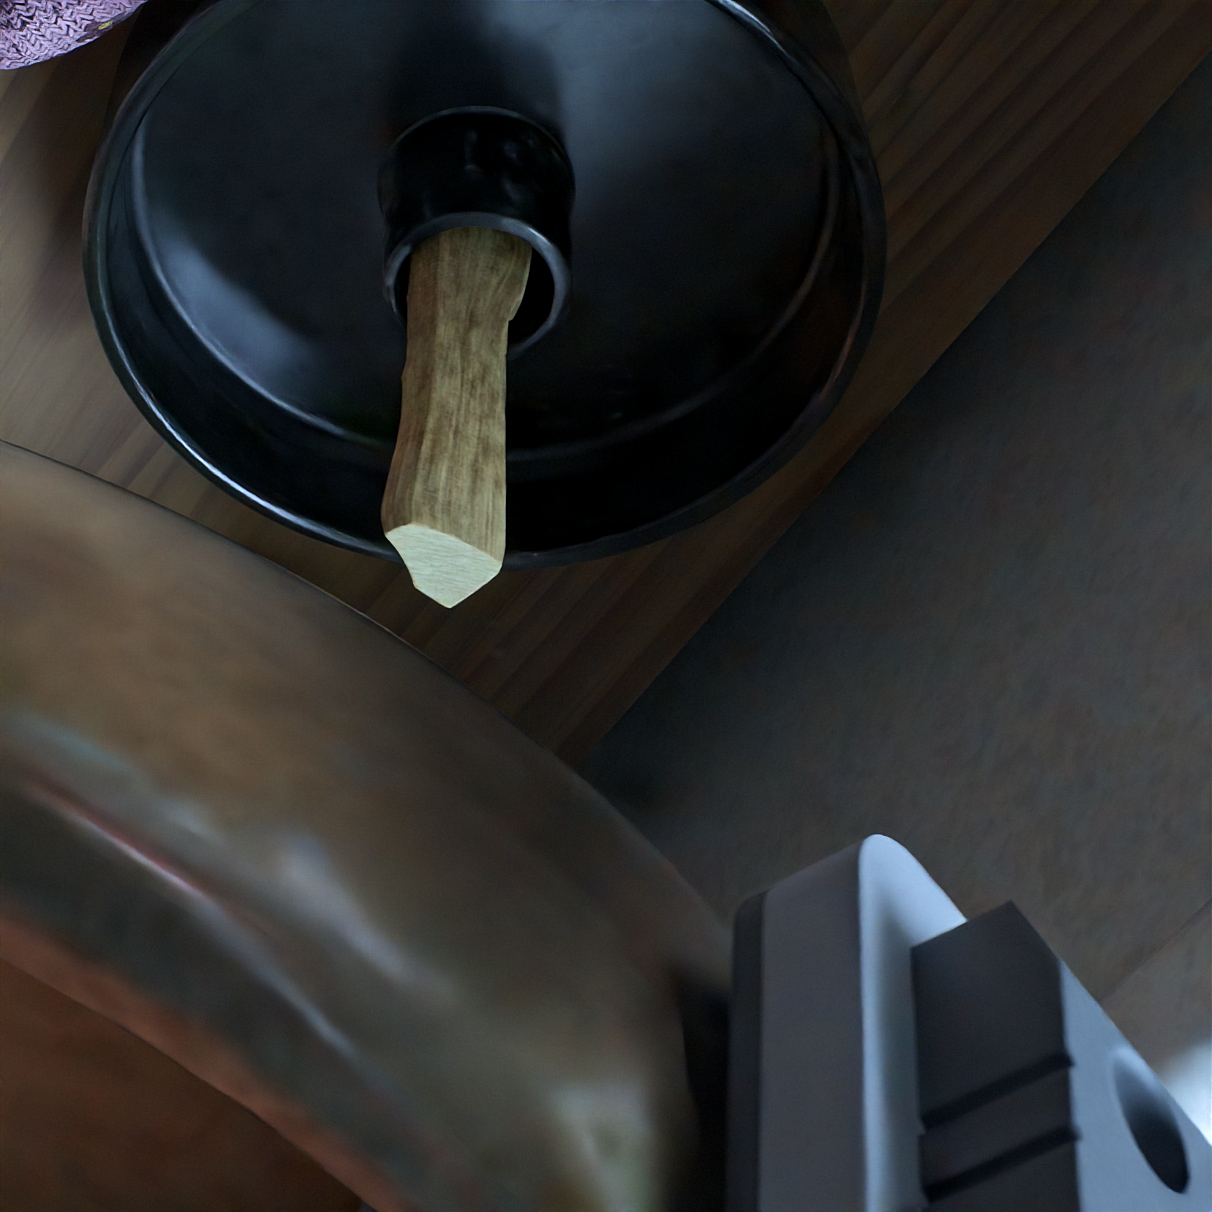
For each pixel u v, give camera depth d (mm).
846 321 497
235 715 131
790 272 516
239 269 512
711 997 135
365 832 129
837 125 468
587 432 538
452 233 478
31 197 511
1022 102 504
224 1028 125
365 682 138
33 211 513
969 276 528
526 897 131
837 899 133
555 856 135
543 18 482
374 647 142
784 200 506
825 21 483
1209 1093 378
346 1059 124
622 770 648
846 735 569
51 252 519
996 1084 125
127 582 137
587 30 483
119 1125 183
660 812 624
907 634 564
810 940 132
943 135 508
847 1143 121
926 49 497
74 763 127
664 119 495
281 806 128
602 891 135
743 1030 131
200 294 516
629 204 506
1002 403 567
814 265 515
